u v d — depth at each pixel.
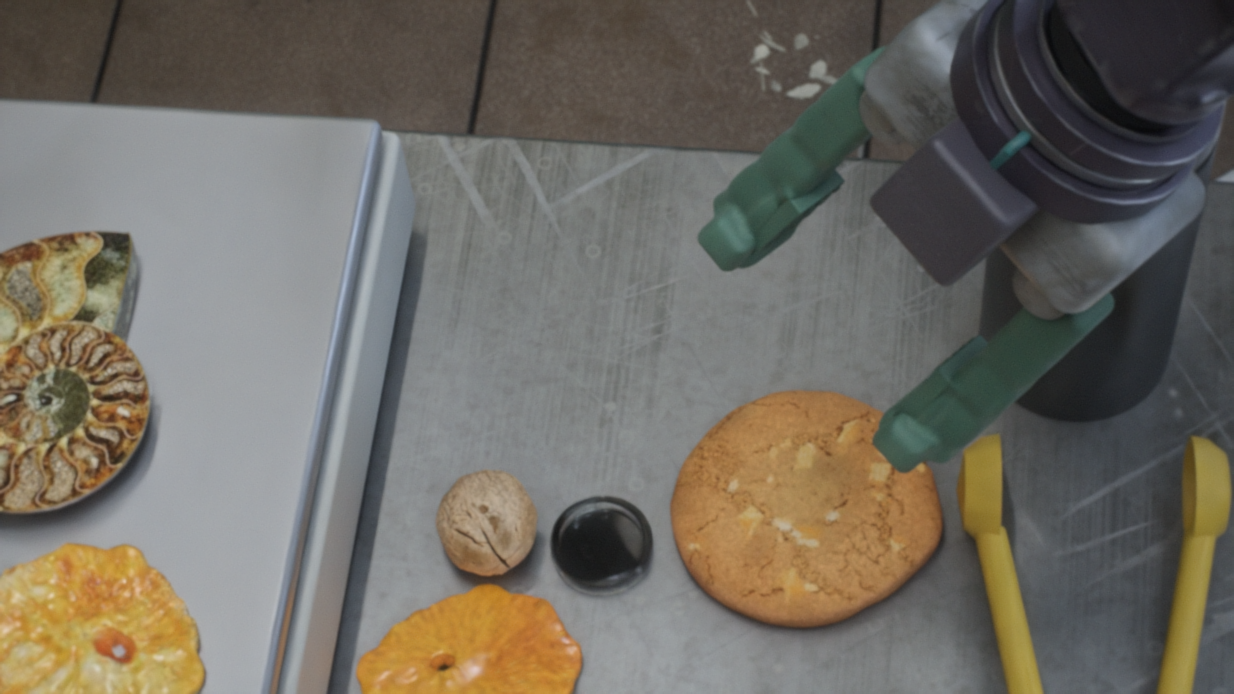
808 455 0.951
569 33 2.116
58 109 0.979
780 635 0.942
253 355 0.922
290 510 0.891
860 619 0.943
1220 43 0.649
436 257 1.029
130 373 0.903
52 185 0.963
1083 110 0.674
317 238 0.943
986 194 0.686
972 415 0.783
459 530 0.942
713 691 0.933
